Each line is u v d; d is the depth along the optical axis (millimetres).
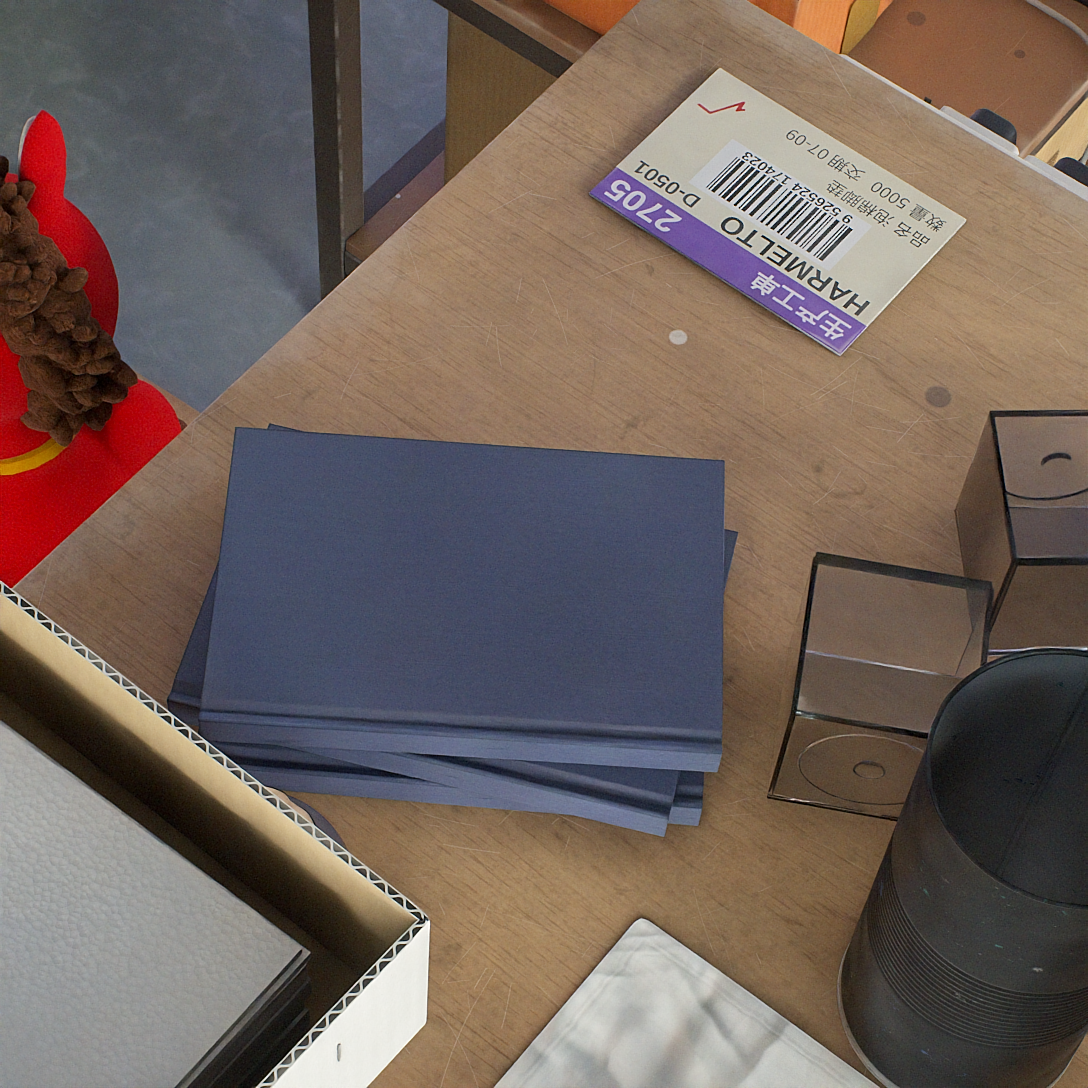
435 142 2220
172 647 1089
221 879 874
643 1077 1004
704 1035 1014
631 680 1035
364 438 1087
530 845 1053
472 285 1200
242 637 1033
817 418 1174
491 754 1029
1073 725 923
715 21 1296
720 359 1188
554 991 1021
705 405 1174
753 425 1170
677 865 1053
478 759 1034
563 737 1021
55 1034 781
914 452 1168
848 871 1057
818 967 1034
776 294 1206
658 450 1159
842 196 1240
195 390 2226
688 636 1048
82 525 1118
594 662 1039
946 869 860
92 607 1097
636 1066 1006
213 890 809
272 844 825
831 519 1146
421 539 1063
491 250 1211
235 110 2391
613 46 1282
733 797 1071
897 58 1770
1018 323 1210
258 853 841
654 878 1049
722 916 1042
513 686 1030
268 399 1159
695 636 1048
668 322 1197
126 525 1119
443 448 1088
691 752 1021
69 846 813
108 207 2322
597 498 1080
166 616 1097
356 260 2150
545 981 1023
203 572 1109
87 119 2372
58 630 827
